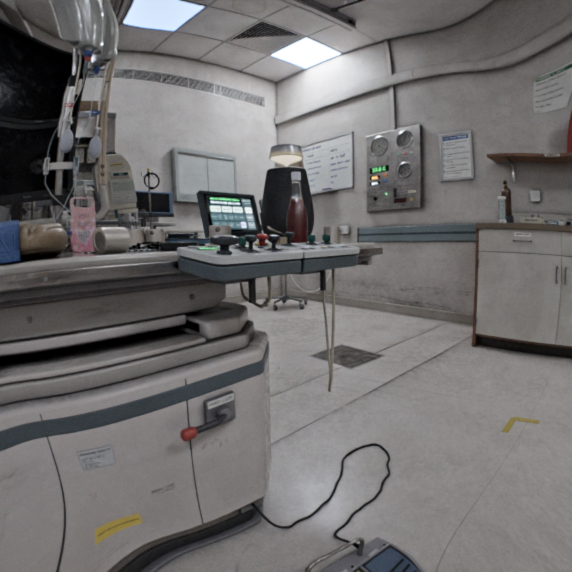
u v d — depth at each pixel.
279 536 0.909
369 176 3.696
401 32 3.122
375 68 3.544
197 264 0.718
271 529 0.943
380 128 3.598
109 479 0.664
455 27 2.759
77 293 0.716
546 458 1.092
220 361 0.850
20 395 0.570
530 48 2.360
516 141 2.619
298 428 1.534
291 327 3.229
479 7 2.577
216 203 1.547
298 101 4.395
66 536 0.601
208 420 0.815
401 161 3.416
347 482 1.166
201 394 0.810
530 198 2.589
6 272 0.569
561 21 2.318
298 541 0.883
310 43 3.564
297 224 1.147
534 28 2.391
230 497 0.885
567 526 0.881
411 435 1.441
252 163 4.492
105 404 0.666
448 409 1.641
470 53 2.718
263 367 0.936
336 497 1.090
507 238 2.313
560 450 1.133
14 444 0.531
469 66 2.729
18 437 0.534
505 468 1.074
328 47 3.652
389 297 3.707
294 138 4.507
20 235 0.606
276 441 1.438
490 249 2.410
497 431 1.368
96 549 0.638
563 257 2.000
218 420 0.794
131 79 3.366
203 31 3.149
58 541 0.594
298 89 4.375
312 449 1.375
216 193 1.555
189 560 0.774
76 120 1.470
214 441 0.844
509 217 2.616
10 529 0.551
